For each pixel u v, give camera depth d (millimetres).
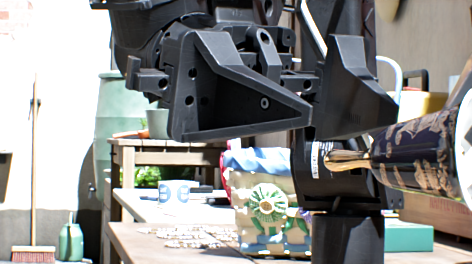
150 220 2379
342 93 803
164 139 6073
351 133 793
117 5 850
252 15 832
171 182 2844
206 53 753
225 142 5973
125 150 5922
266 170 1578
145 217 2424
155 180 7747
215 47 755
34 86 9669
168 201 2845
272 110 742
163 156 5956
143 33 851
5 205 9695
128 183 5923
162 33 849
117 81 9149
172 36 837
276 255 1626
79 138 9765
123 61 877
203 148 5979
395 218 2506
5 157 9684
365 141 1013
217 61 750
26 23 9718
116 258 7151
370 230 1141
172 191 2843
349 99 796
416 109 2506
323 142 1127
